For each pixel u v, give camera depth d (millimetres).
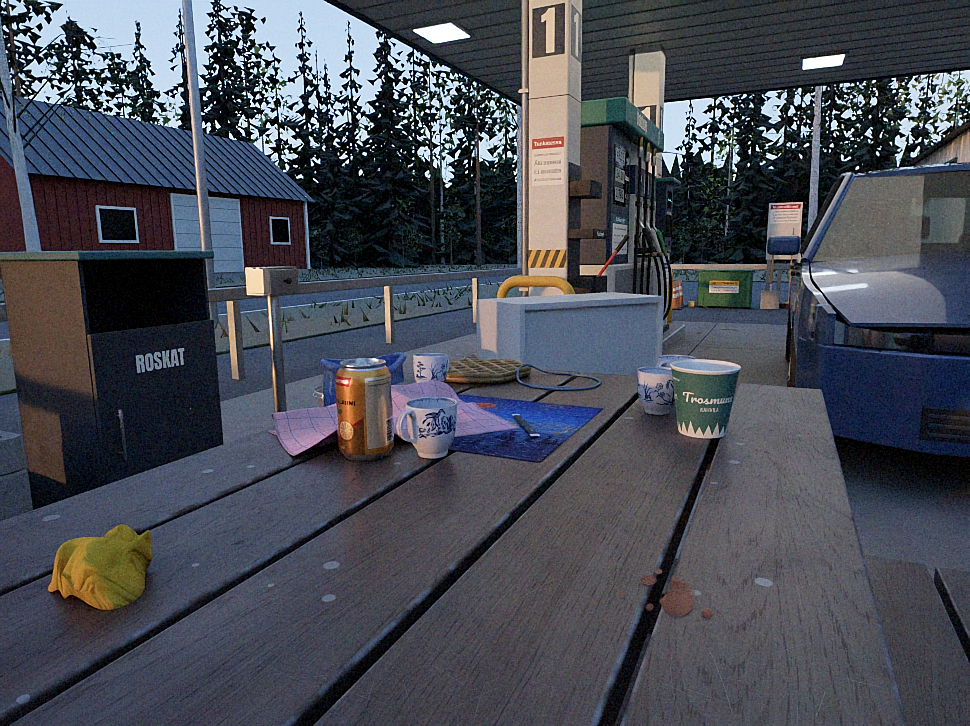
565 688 352
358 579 472
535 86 4074
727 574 474
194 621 420
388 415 744
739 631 403
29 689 356
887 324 2338
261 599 446
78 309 1972
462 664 373
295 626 413
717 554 505
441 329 7995
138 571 470
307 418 894
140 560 476
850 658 375
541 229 4202
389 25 5949
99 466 2048
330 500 624
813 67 7345
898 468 2774
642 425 881
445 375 1096
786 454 750
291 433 848
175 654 386
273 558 516
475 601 441
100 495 643
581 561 496
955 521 2231
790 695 345
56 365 2066
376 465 726
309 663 376
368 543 531
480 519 576
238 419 3714
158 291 2482
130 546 468
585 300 2579
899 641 860
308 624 415
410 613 434
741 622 413
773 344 6439
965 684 774
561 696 346
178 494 644
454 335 7402
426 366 1074
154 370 2178
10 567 496
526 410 967
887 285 2539
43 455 2176
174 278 2433
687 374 804
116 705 342
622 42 6501
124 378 2080
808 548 514
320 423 886
